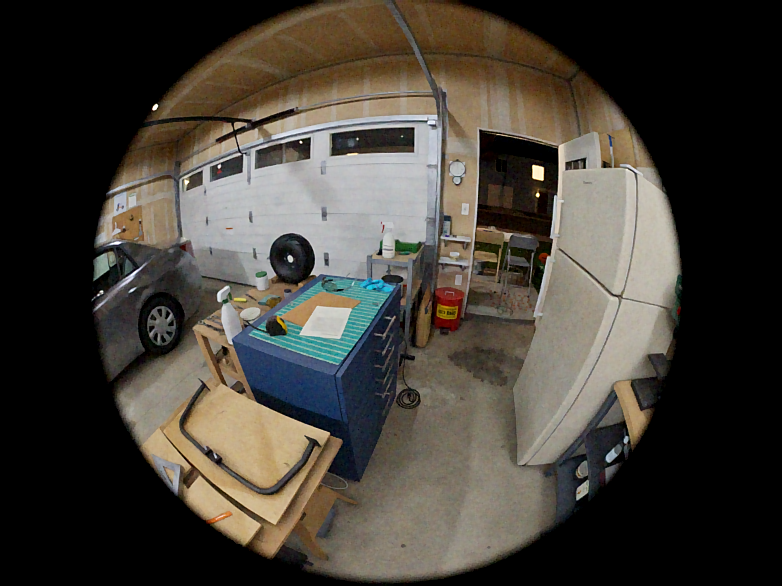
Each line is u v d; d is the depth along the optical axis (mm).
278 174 2688
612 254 588
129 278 1296
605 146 1122
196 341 2121
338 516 839
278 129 2496
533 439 959
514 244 3219
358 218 2636
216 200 3138
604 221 634
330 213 2717
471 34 1118
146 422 946
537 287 3526
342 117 2268
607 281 622
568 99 1417
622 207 489
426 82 1879
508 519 714
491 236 3263
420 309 2128
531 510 716
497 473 1052
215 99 2015
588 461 590
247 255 3321
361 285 1231
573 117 1505
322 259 2961
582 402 758
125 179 1948
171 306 1886
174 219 3662
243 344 763
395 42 1493
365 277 2884
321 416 784
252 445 532
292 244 1546
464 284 2629
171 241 2107
